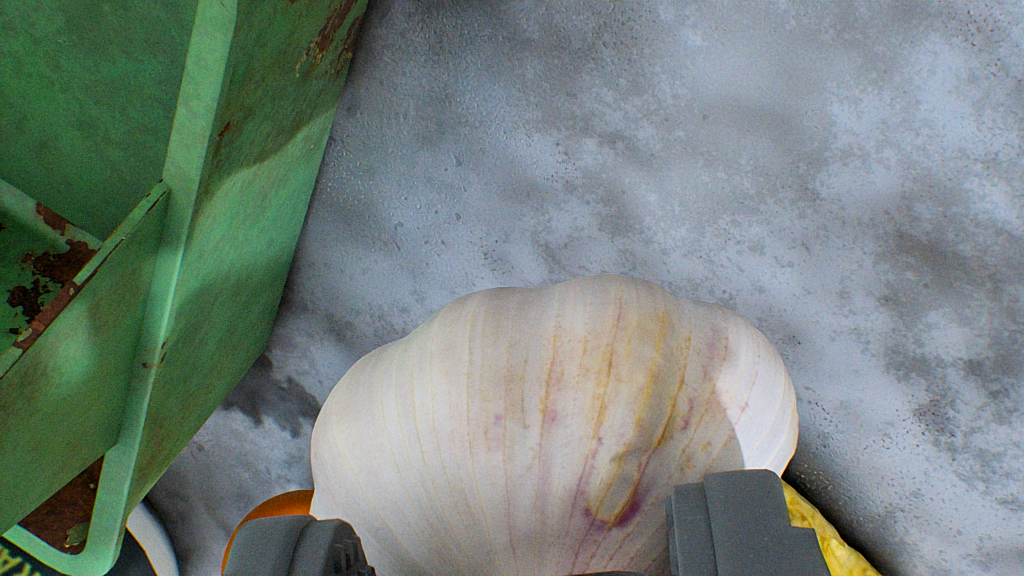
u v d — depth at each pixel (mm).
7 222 506
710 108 386
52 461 368
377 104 430
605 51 390
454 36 407
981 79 353
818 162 381
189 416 451
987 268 377
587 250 426
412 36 413
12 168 502
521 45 400
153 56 451
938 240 379
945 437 408
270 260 446
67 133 483
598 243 423
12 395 327
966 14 346
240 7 312
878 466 422
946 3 347
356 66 426
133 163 478
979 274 378
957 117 360
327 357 492
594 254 425
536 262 436
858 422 417
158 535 563
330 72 407
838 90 369
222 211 384
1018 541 415
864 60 362
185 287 388
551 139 411
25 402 335
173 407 432
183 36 442
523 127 413
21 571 527
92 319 344
